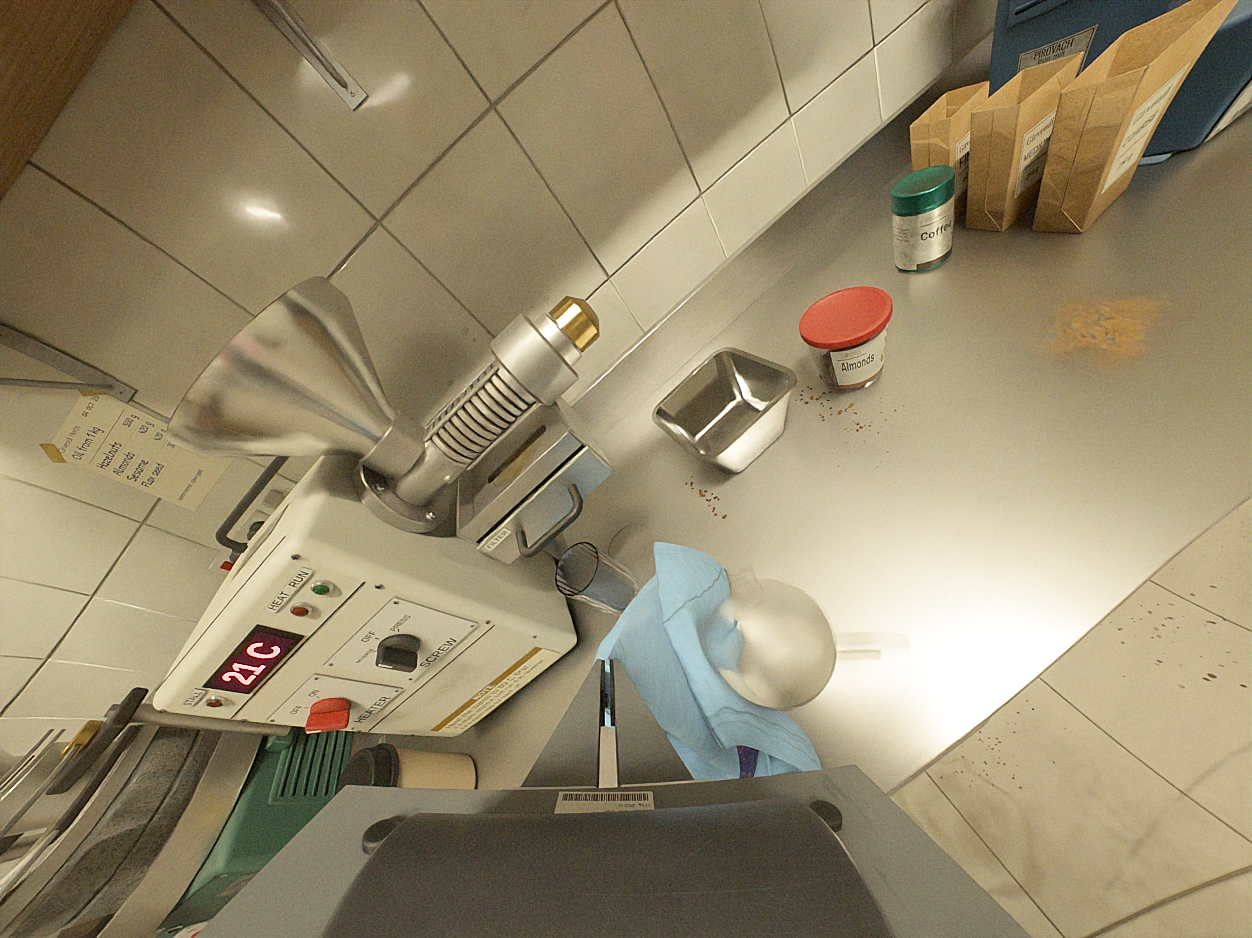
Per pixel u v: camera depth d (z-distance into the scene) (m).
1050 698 0.609
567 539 0.574
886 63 0.493
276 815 0.401
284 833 0.394
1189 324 0.243
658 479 0.529
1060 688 0.607
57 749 0.355
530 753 0.398
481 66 0.351
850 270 0.532
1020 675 0.211
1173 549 0.193
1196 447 0.208
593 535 0.544
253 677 0.262
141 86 0.268
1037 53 0.392
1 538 0.397
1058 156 0.309
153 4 0.250
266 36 0.280
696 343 0.639
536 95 0.383
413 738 0.523
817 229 0.599
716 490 0.456
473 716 0.430
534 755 0.394
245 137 0.311
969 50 0.512
